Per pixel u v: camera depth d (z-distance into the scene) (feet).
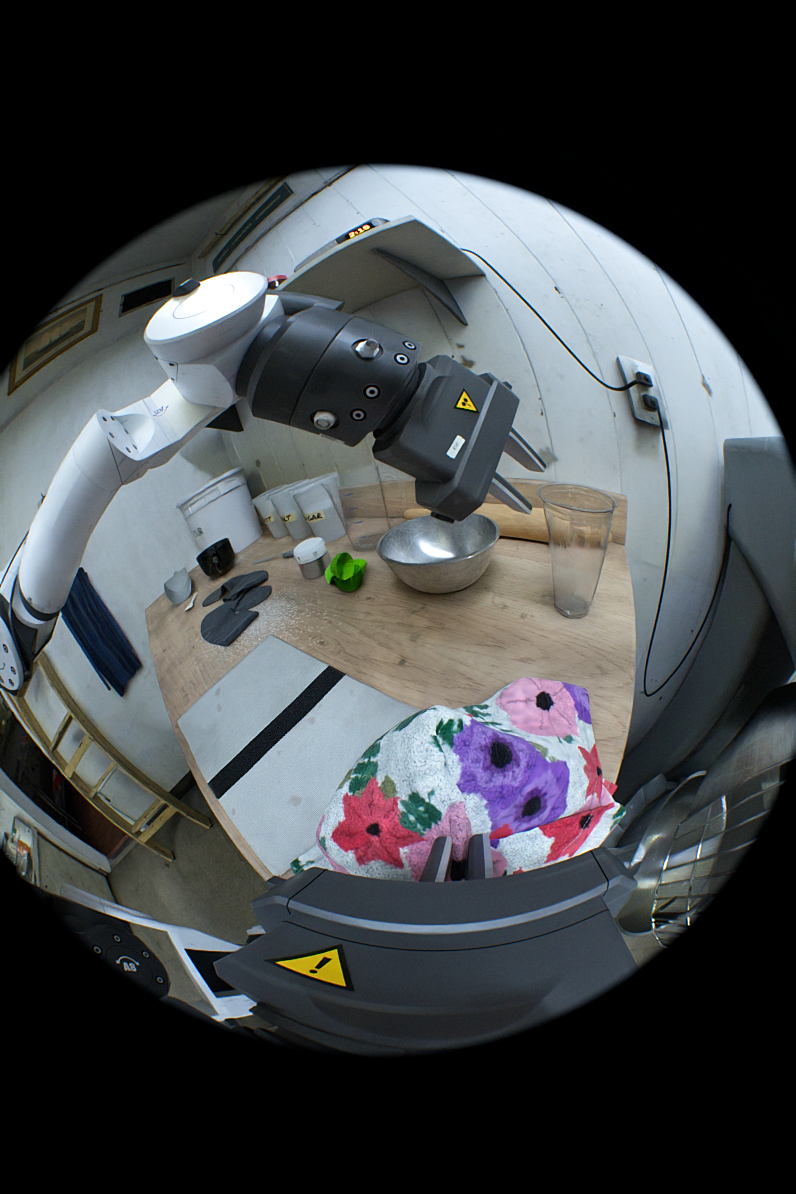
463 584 1.138
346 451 2.149
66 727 1.376
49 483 0.907
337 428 0.414
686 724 0.687
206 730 0.942
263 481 3.178
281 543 2.579
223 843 2.648
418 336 1.088
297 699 0.980
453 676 0.887
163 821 2.190
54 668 1.504
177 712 1.084
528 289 0.353
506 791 0.385
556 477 1.269
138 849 1.991
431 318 0.923
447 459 0.464
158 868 1.778
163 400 0.348
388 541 1.370
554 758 0.409
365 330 0.268
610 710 0.561
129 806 2.337
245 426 2.672
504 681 0.805
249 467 3.174
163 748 3.186
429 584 1.135
